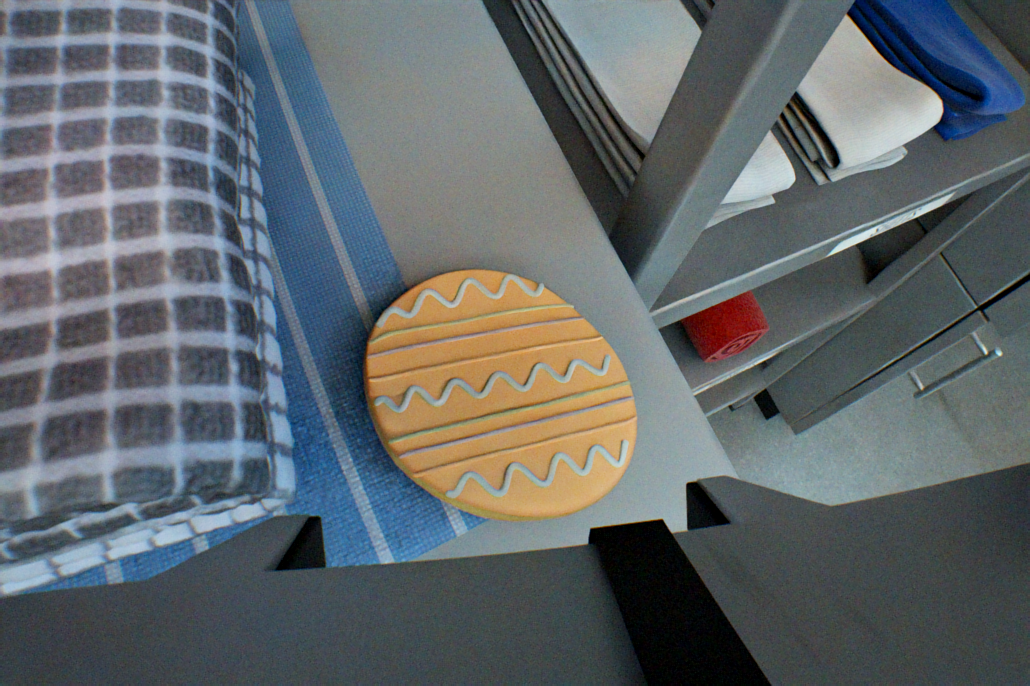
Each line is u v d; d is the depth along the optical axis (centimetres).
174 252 12.7
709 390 106.9
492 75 27.4
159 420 10.9
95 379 10.7
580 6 41.0
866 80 44.0
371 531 17.2
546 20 39.3
